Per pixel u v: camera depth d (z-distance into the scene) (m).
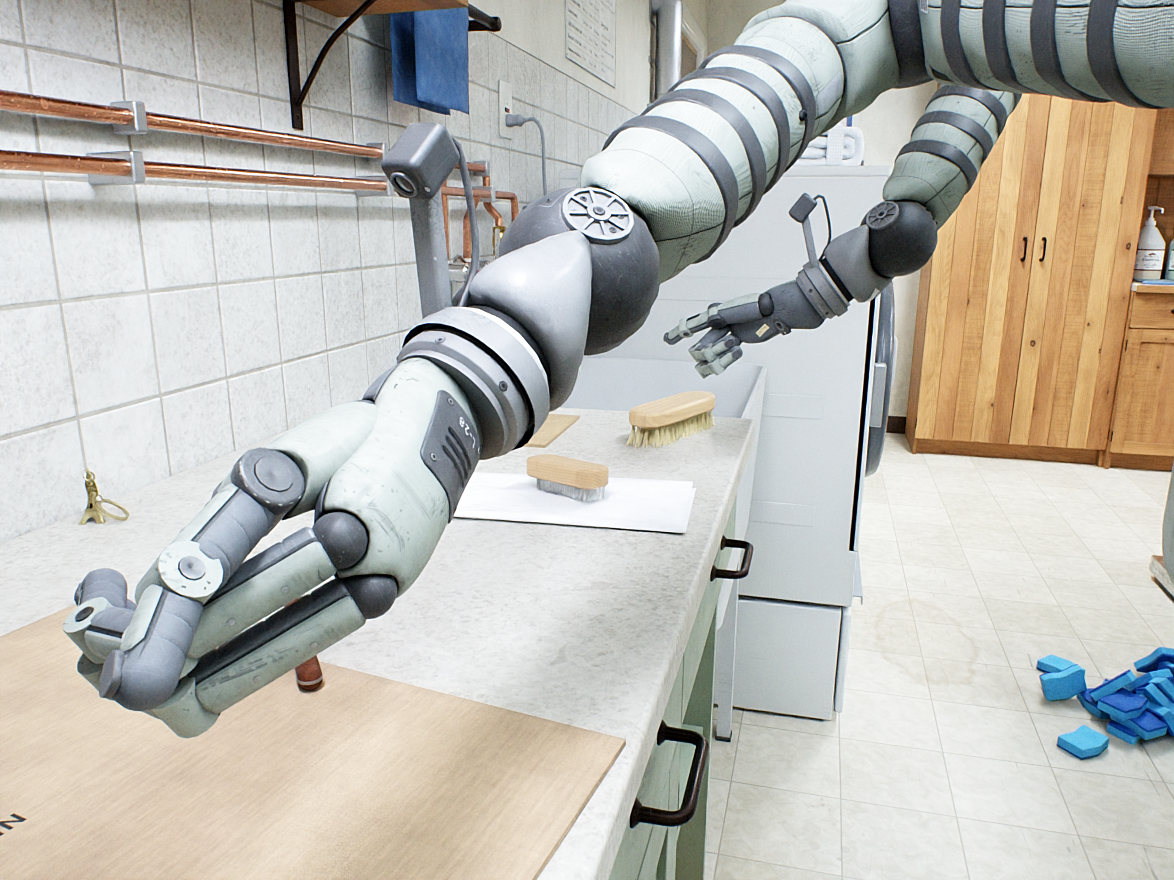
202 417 0.977
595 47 2.451
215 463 0.974
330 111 1.185
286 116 1.087
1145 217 4.228
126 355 0.861
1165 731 1.923
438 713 0.470
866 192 1.718
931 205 0.837
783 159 0.471
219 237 0.983
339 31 1.058
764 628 2.014
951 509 3.554
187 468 0.959
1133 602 2.673
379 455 0.272
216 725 0.458
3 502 0.736
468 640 0.563
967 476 4.015
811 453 1.881
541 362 0.344
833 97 0.510
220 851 0.365
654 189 0.389
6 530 0.740
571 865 0.365
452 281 1.620
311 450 0.262
